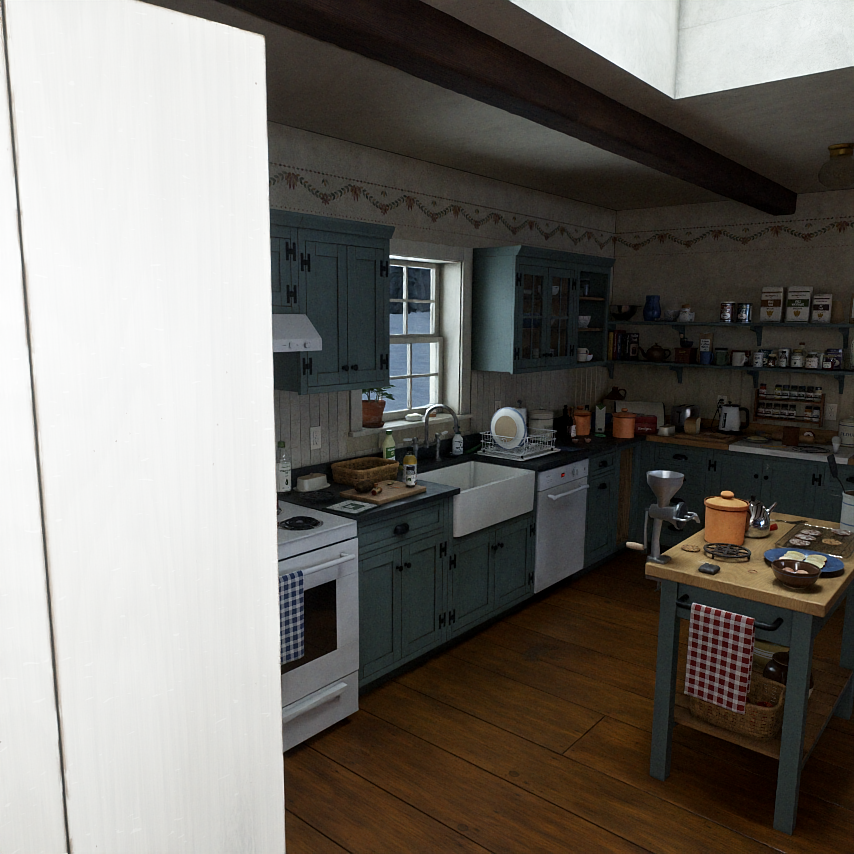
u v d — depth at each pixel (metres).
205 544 0.749
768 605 2.475
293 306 3.106
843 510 3.118
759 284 5.307
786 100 2.928
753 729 2.646
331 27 1.868
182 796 0.769
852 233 4.895
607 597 4.630
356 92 2.867
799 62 2.613
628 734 3.107
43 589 0.655
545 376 5.352
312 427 3.669
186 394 0.716
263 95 0.728
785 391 5.225
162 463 0.710
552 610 4.417
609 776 2.826
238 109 0.713
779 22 2.639
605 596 4.646
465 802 2.662
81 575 0.674
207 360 0.726
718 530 2.895
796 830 2.530
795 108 3.038
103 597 0.690
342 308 3.323
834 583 2.498
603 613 4.377
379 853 2.405
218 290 0.724
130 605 0.707
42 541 0.650
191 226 0.699
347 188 3.696
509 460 4.342
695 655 2.557
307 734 2.951
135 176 0.660
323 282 3.229
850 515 3.083
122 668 0.710
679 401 5.787
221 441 0.746
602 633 4.099
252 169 0.730
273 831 0.850
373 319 3.493
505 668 3.681
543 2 2.142
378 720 3.198
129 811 0.733
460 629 3.834
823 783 2.789
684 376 5.738
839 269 4.968
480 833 2.504
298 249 3.094
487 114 3.168
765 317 5.156
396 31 1.974
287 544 2.768
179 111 0.678
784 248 5.173
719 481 5.061
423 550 3.532
